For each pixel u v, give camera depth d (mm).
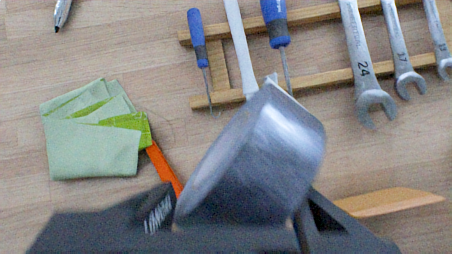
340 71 339
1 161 352
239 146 107
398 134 349
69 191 346
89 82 362
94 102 348
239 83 359
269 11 321
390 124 351
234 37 327
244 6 371
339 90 356
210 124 354
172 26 369
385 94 328
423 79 331
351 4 342
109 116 343
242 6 371
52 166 325
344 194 341
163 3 373
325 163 346
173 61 364
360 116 325
